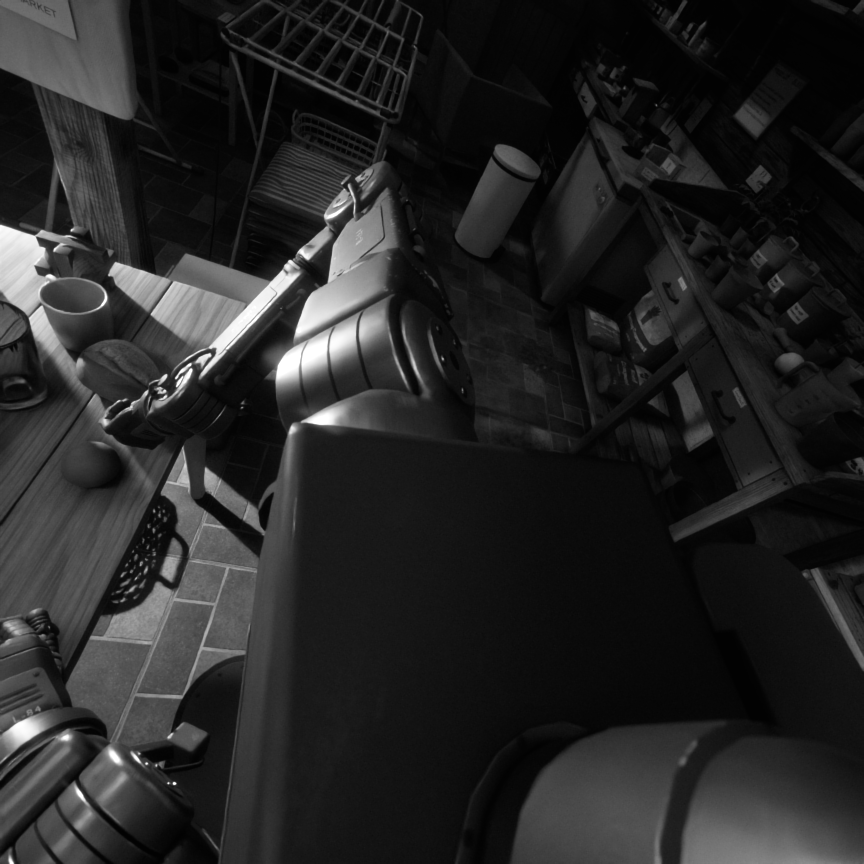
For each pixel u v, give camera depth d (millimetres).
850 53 2033
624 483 201
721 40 2888
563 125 4822
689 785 71
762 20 2598
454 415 219
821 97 2101
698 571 213
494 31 3955
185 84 2341
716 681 160
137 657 1130
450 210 3148
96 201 1060
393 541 142
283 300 479
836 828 53
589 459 202
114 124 959
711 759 74
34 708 293
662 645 160
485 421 2088
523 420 2194
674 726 89
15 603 528
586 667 143
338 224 459
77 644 528
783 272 1764
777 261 1845
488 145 2530
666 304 1798
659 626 164
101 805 232
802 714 189
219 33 1378
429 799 108
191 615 1222
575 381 2553
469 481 168
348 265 353
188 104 2625
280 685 110
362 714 113
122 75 812
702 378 1530
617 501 193
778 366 1423
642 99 2836
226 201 2264
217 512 1399
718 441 1408
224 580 1301
